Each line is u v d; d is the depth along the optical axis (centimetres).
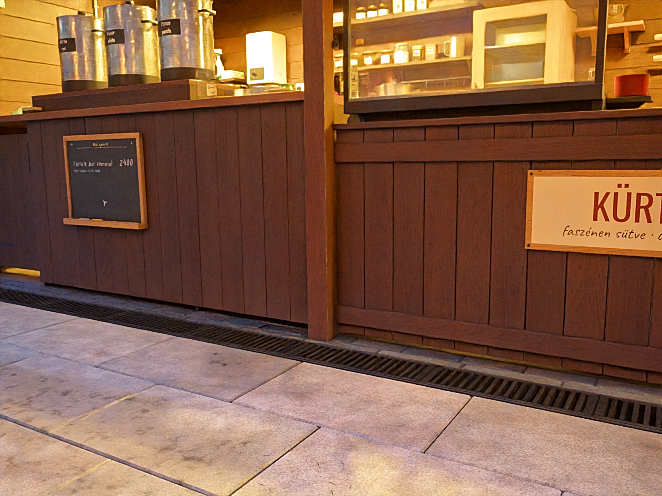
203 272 262.2
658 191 164.8
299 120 225.0
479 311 198.0
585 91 176.1
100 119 284.0
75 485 126.4
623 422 152.6
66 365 200.9
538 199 181.7
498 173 188.4
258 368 195.4
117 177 280.7
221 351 213.2
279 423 154.5
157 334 235.2
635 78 179.0
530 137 181.9
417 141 199.7
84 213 297.1
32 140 314.0
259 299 247.4
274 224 238.1
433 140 198.2
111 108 273.8
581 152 173.6
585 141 172.7
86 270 305.2
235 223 248.6
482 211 192.8
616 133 170.3
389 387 177.7
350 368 194.1
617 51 360.2
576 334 182.8
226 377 187.7
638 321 173.3
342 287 225.1
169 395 173.9
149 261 279.6
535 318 188.7
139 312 269.7
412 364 199.5
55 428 154.1
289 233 234.7
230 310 256.8
